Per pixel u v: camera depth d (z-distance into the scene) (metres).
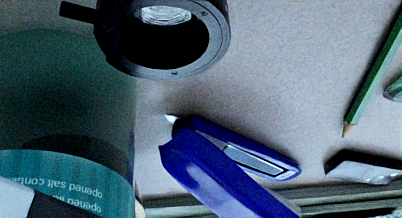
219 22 0.176
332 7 0.226
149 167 0.336
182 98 0.277
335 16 0.231
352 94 0.280
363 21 0.234
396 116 0.299
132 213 0.213
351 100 0.284
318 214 0.384
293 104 0.285
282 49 0.248
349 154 0.325
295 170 0.334
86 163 0.195
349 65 0.259
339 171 0.334
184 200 0.373
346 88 0.275
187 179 0.280
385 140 0.320
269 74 0.263
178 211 0.381
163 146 0.278
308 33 0.239
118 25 0.175
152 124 0.296
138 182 0.353
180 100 0.278
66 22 0.227
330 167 0.334
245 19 0.230
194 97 0.276
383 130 0.311
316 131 0.309
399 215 0.393
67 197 0.184
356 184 0.365
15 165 0.185
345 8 0.227
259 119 0.296
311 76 0.265
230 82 0.267
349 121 0.290
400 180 0.363
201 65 0.194
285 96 0.279
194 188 0.283
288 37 0.241
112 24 0.175
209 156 0.276
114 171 0.205
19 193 0.052
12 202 0.050
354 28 0.238
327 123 0.302
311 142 0.319
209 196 0.284
